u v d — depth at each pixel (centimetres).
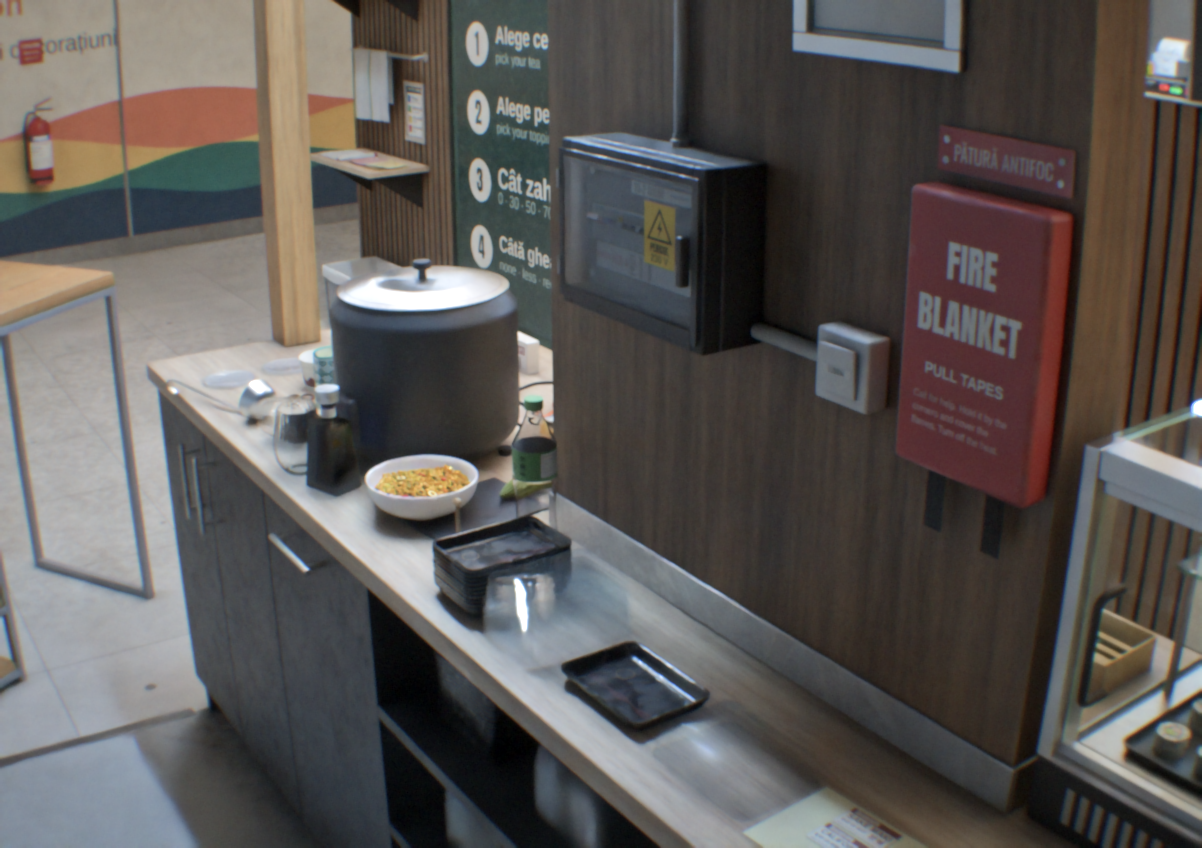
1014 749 137.2
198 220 833.2
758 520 168.2
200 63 803.2
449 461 222.3
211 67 808.1
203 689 335.8
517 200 540.3
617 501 195.5
